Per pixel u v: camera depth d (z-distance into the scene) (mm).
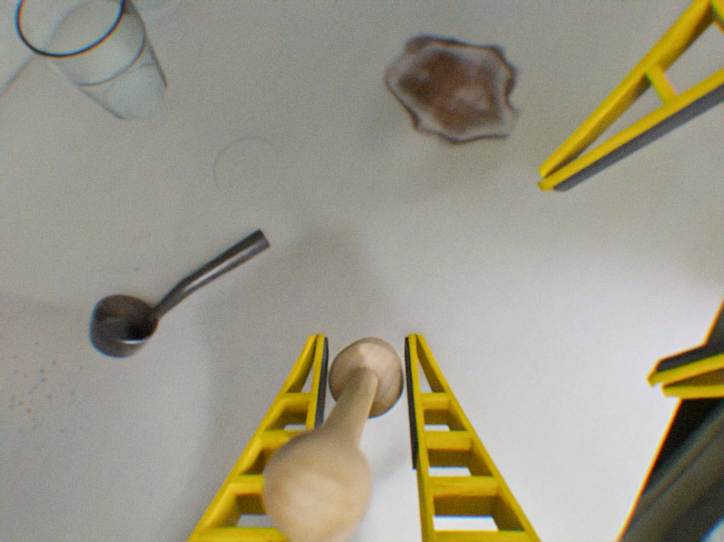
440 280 362
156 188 396
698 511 909
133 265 380
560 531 315
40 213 397
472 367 345
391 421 339
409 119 398
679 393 83
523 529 96
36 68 434
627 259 358
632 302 350
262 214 385
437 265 365
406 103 402
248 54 423
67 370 362
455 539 94
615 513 316
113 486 340
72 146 411
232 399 350
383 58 414
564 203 372
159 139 407
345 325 358
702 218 362
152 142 407
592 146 382
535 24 413
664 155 376
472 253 366
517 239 367
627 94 85
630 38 404
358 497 54
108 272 380
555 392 337
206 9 438
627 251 359
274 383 351
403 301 360
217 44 428
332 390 137
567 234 365
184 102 415
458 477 105
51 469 345
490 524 319
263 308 365
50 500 340
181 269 377
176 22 437
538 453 328
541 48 407
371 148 393
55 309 375
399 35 419
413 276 364
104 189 399
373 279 366
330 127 400
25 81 431
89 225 391
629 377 337
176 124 410
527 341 347
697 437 986
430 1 426
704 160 373
